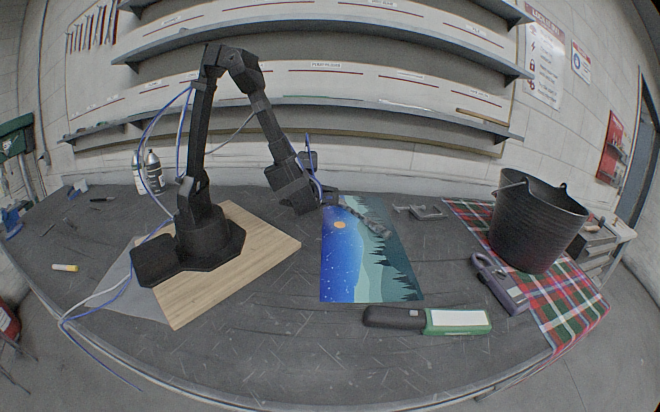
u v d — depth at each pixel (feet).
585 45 1.146
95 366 1.922
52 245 1.178
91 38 1.355
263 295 1.297
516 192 1.352
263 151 2.602
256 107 1.063
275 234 1.794
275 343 1.008
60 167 2.522
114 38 1.506
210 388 0.715
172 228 1.739
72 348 1.889
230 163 2.674
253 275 1.381
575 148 2.245
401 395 0.751
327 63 2.019
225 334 1.009
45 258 0.985
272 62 2.007
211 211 1.545
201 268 1.325
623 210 4.240
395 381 0.823
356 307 1.257
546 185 1.645
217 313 1.124
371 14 1.710
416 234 1.988
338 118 2.327
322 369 0.894
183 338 0.924
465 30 1.667
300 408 0.703
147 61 1.824
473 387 0.708
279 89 2.164
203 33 1.530
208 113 1.160
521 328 0.957
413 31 1.494
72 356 1.736
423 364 0.891
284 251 1.611
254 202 2.396
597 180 2.482
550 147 2.332
